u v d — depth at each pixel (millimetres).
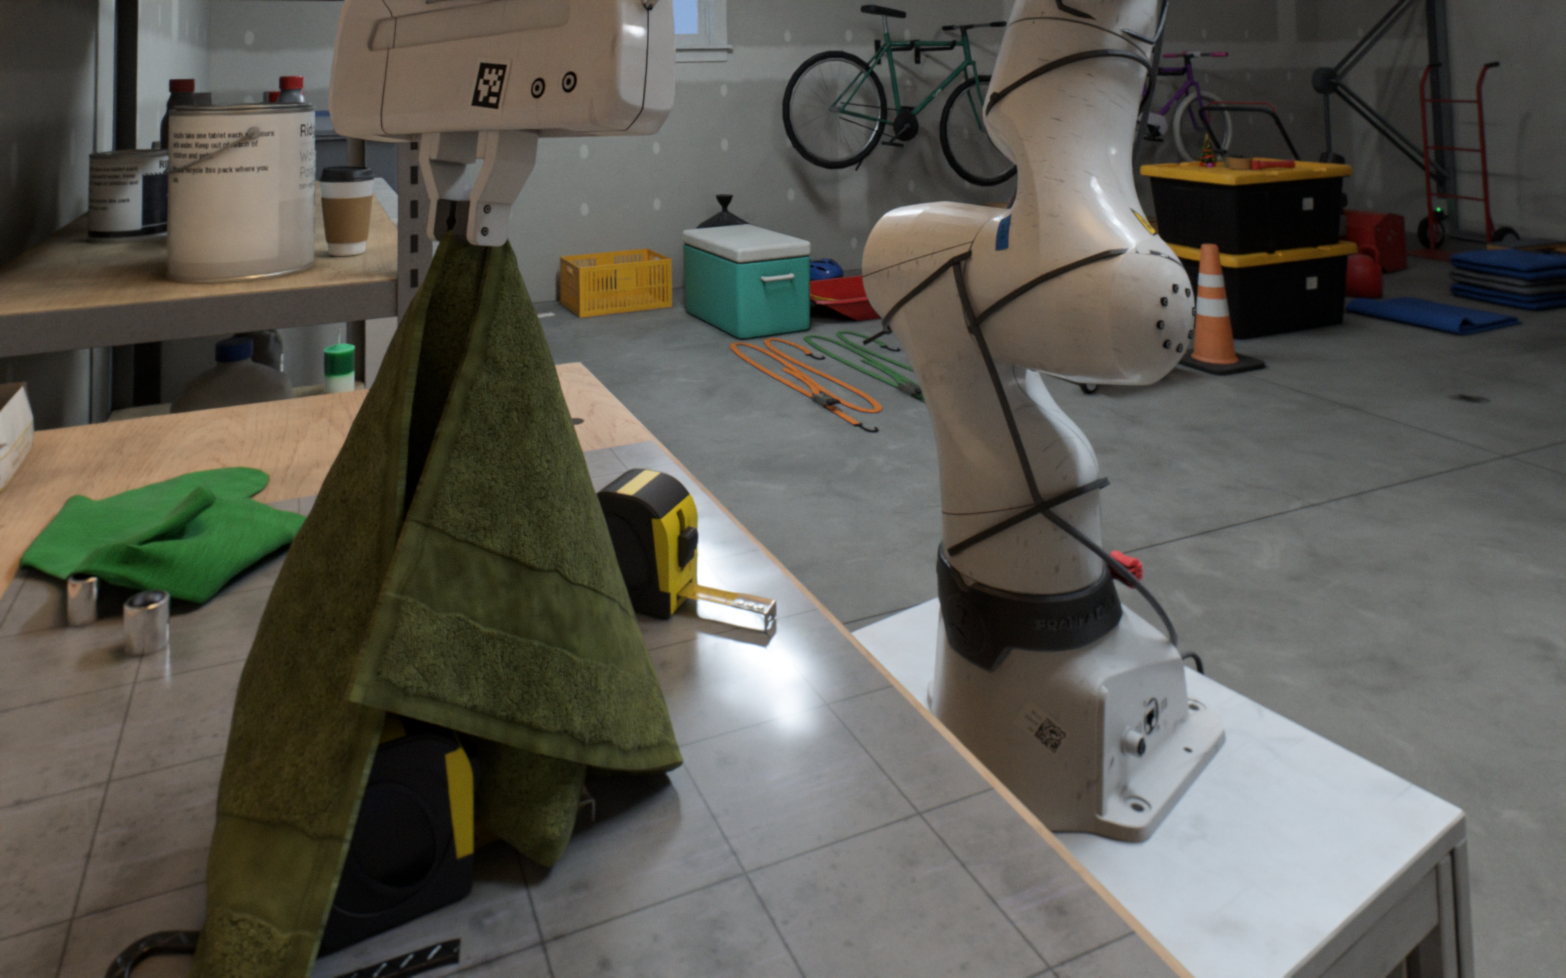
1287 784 693
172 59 3271
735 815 417
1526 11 6247
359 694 355
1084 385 3627
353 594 386
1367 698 1881
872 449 3148
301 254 1173
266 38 4841
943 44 5884
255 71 4814
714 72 5695
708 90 5675
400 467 391
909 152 6141
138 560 587
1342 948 578
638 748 423
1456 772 1683
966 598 698
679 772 443
